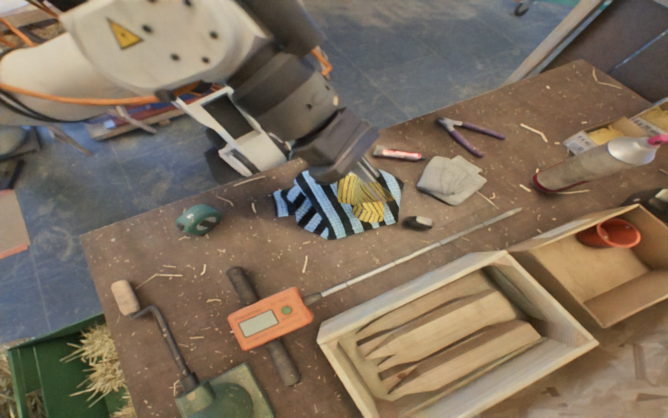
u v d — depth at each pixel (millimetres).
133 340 416
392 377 361
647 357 306
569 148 542
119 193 1390
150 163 1461
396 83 1672
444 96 1623
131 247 477
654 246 420
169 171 1439
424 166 535
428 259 460
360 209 477
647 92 658
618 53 658
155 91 192
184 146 1504
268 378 393
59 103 219
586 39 694
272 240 478
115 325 425
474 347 353
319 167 288
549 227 479
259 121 237
